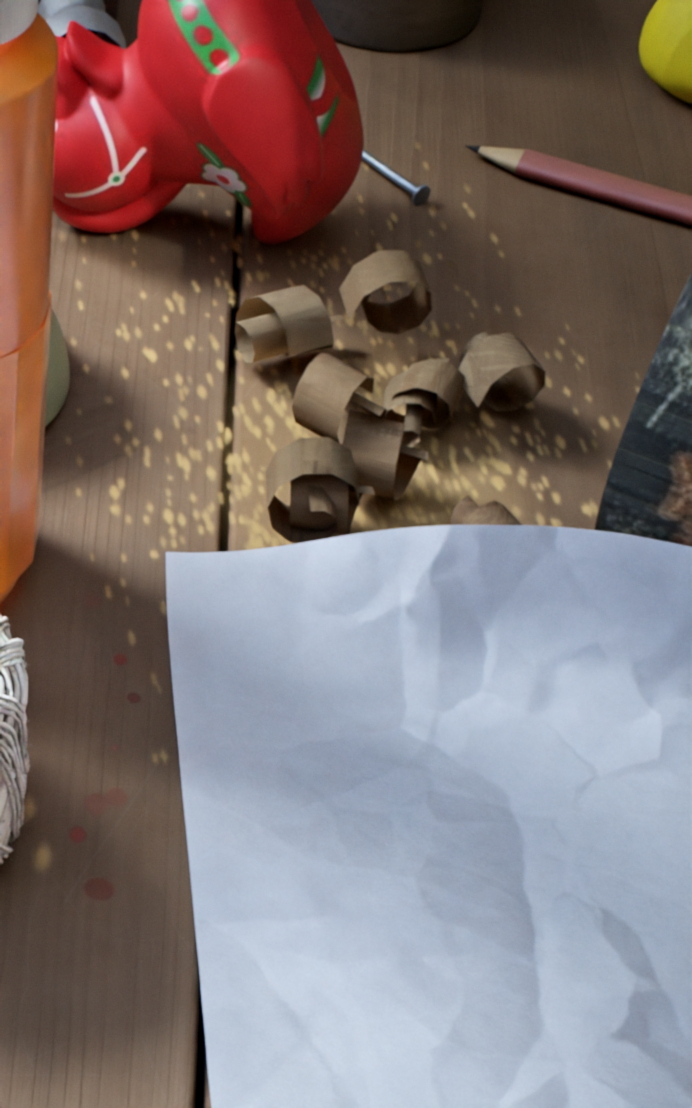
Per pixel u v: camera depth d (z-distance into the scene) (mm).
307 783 510
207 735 519
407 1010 467
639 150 711
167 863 493
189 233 664
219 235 664
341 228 670
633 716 532
